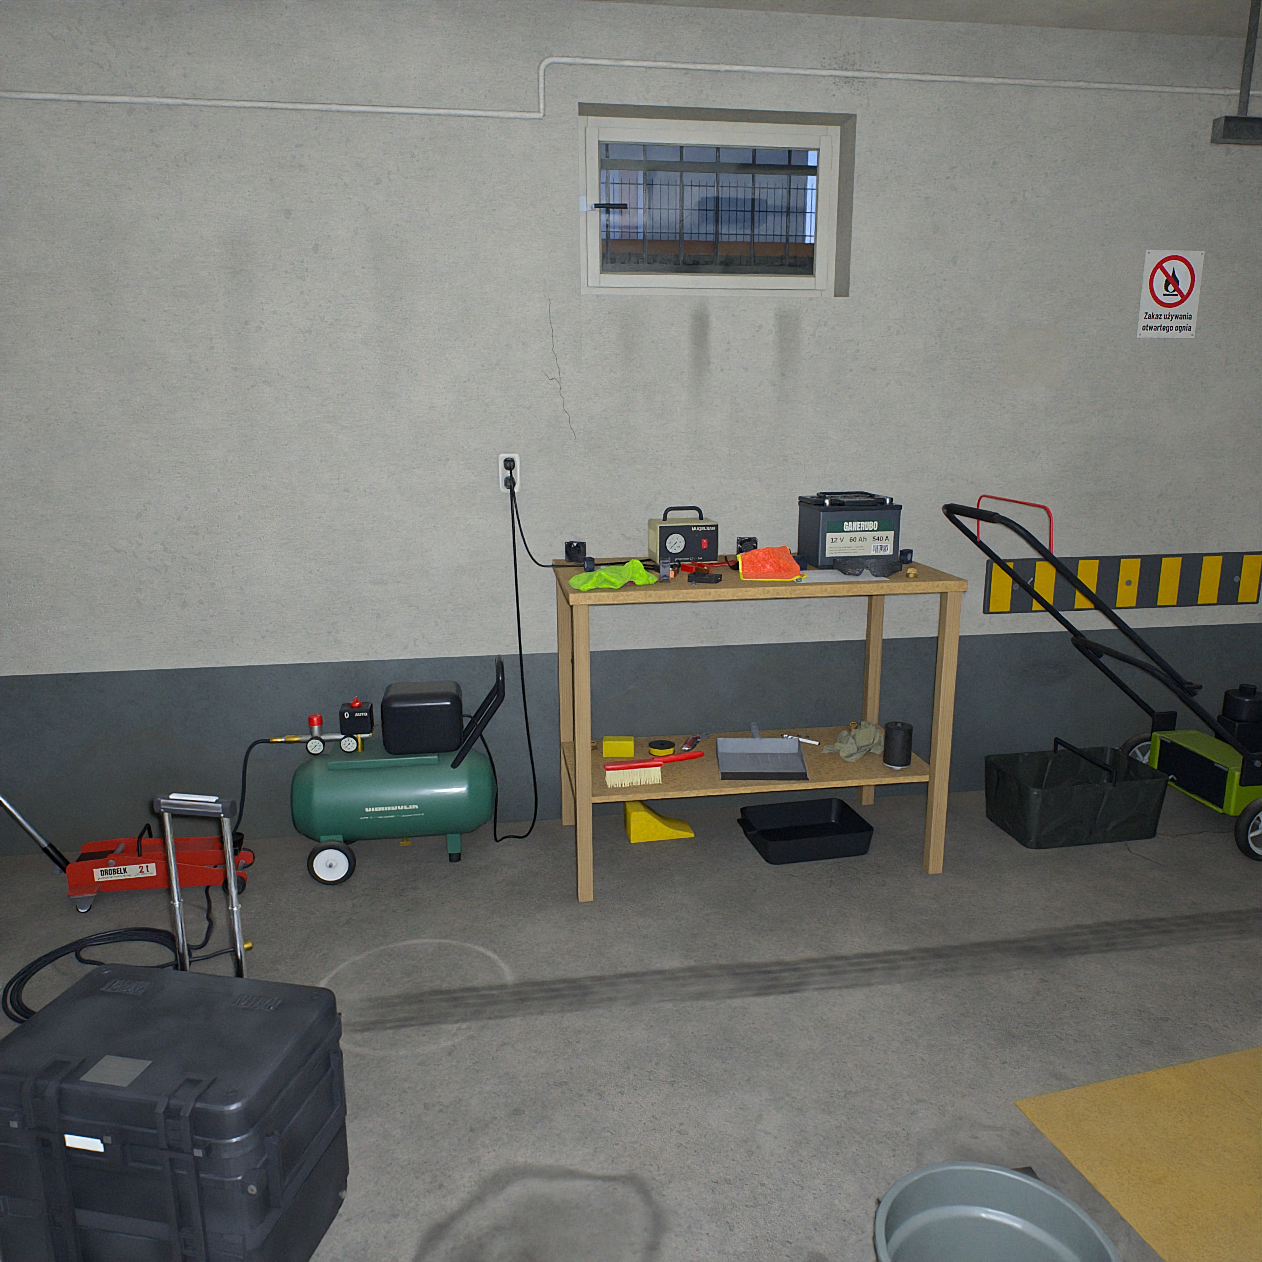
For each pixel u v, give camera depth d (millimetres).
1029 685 3325
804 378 2978
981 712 3319
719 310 2895
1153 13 2764
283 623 2899
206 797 1581
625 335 2870
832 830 3067
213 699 2916
